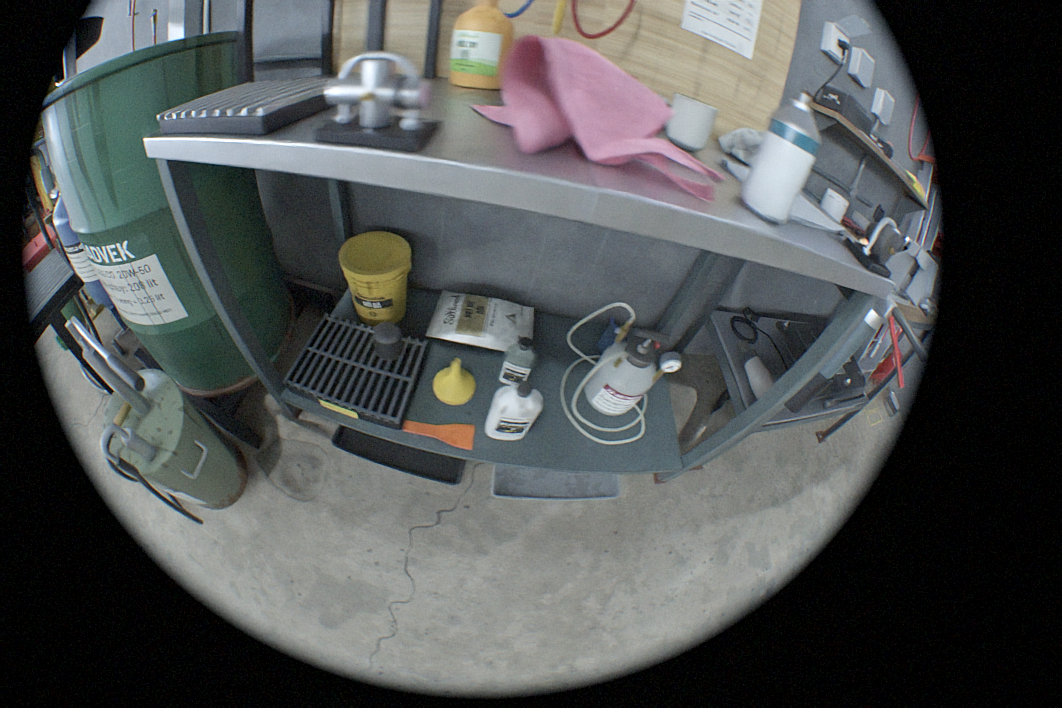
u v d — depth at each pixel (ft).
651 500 2.148
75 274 1.084
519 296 3.569
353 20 2.062
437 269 3.533
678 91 2.009
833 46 1.269
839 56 1.288
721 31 1.637
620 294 3.340
